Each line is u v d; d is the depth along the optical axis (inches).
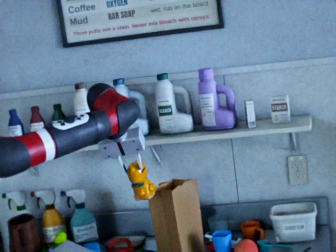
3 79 112.43
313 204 103.13
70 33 108.39
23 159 72.63
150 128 105.73
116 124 79.48
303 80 103.13
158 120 108.78
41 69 110.78
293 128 96.94
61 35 108.95
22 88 112.10
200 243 101.71
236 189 108.68
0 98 113.02
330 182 105.54
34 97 112.02
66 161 113.26
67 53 109.38
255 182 107.84
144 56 107.08
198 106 107.08
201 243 101.95
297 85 103.46
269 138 105.97
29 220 108.28
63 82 110.52
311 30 101.36
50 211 108.75
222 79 105.48
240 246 95.82
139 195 93.78
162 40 106.01
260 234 106.34
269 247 98.13
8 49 111.17
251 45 103.55
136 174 92.46
